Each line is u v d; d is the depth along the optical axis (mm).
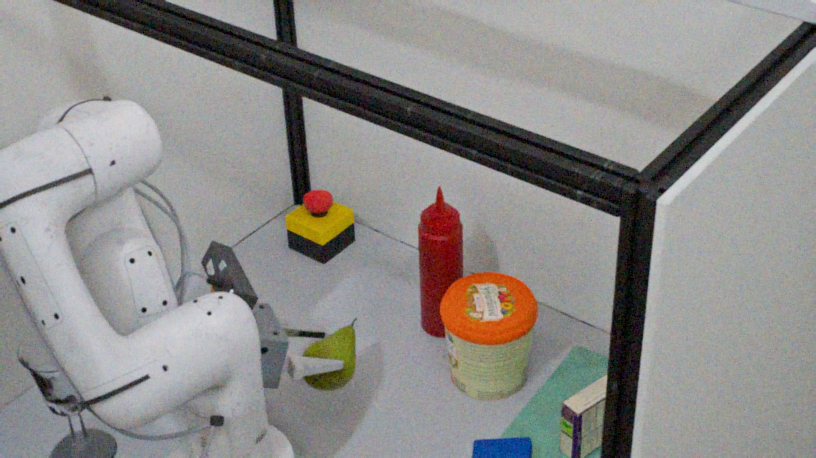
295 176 1760
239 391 1164
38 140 1086
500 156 664
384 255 1684
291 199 1784
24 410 1455
